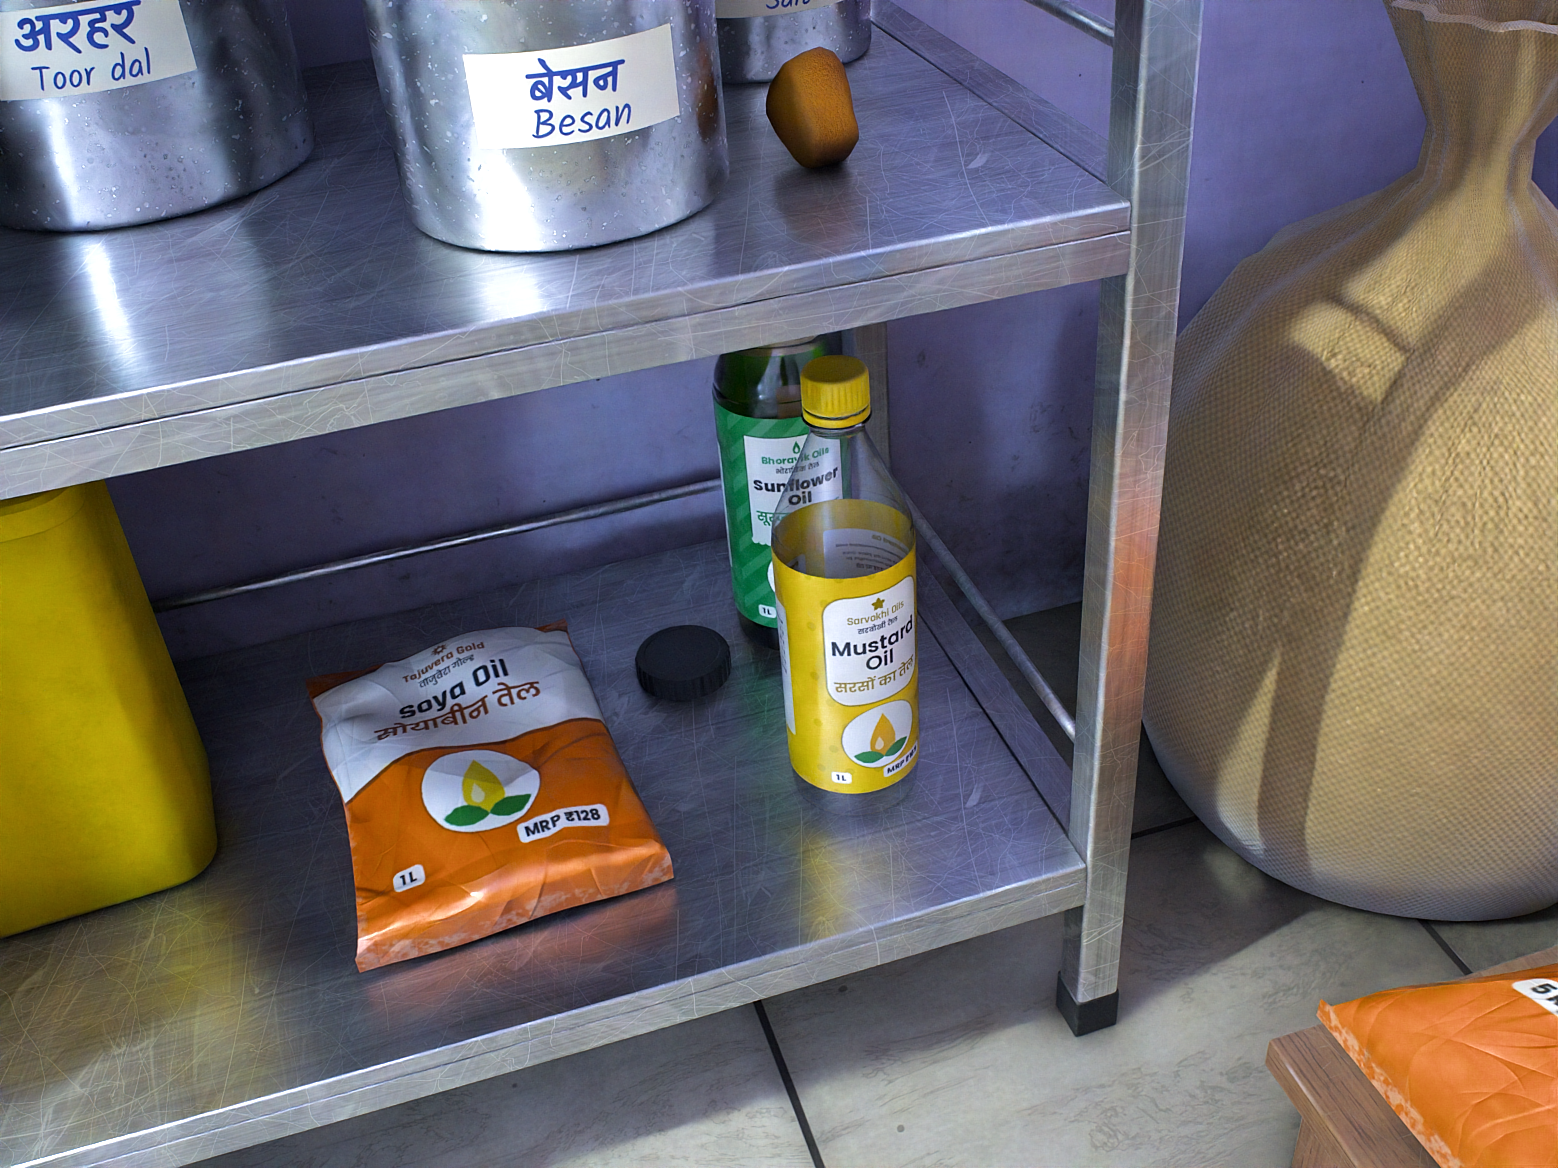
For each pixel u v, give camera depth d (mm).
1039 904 795
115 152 616
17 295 584
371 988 754
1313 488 795
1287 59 1008
